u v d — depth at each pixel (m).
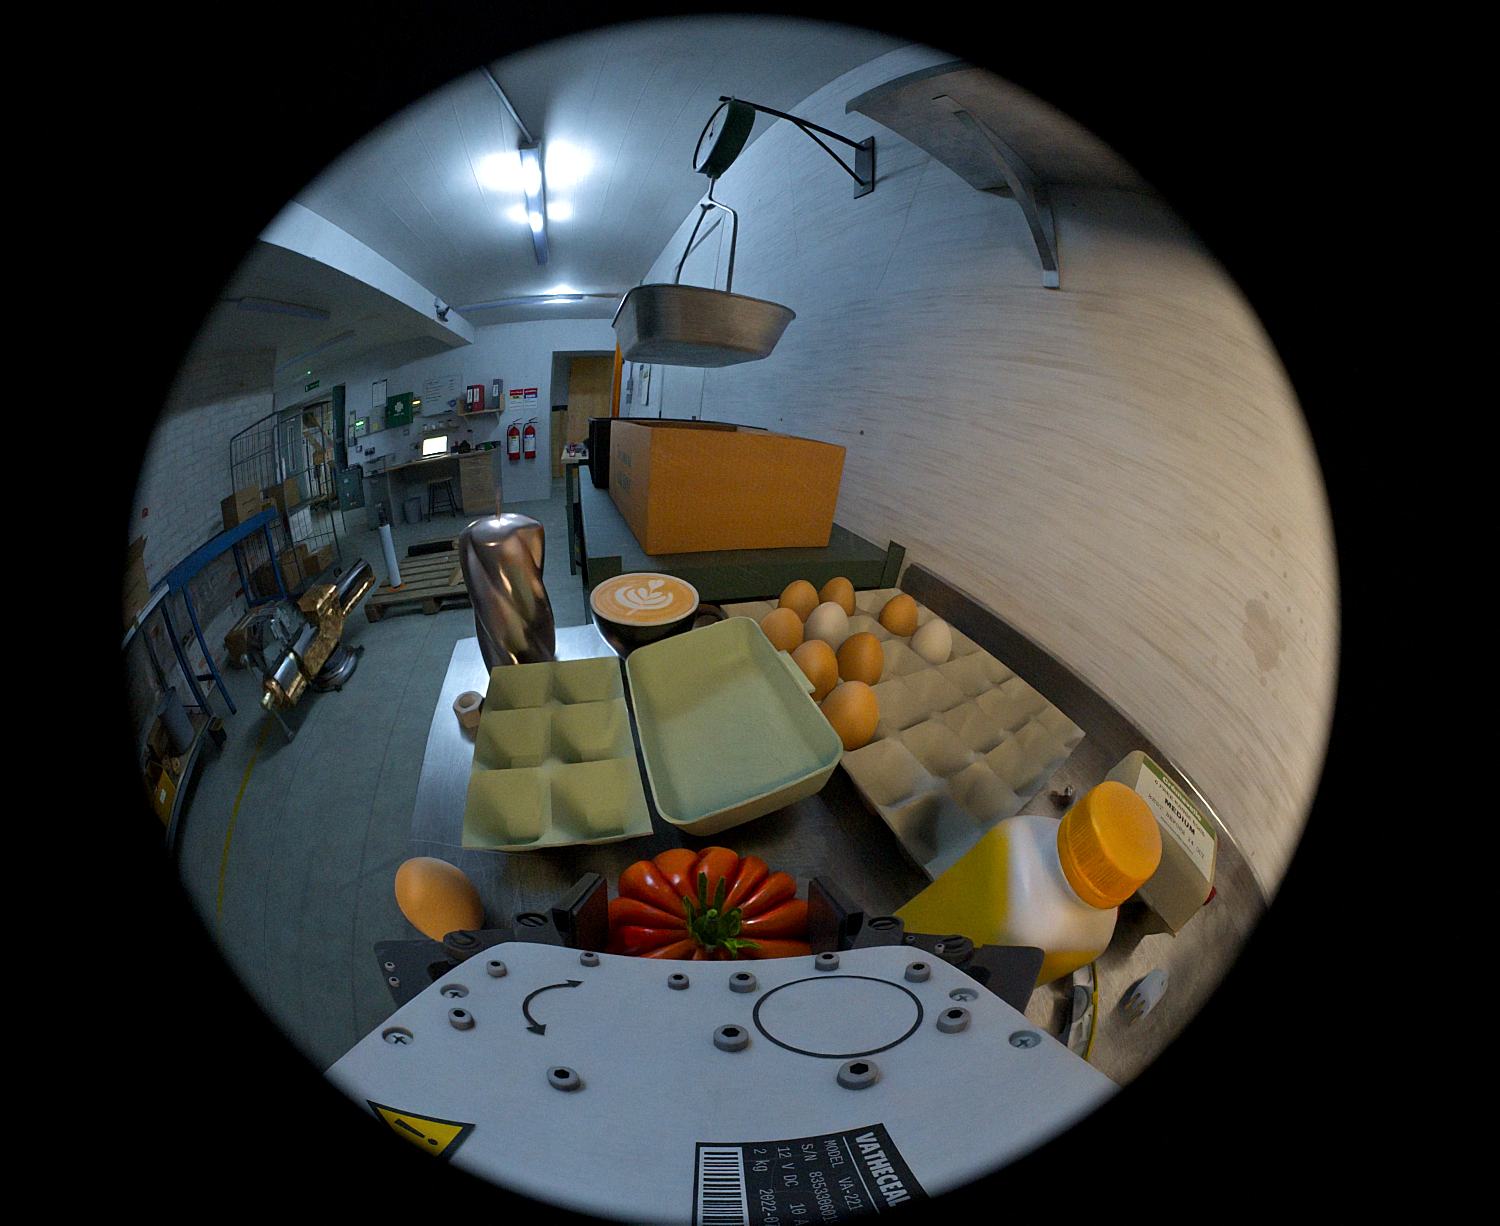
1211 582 0.140
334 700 1.122
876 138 0.247
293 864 0.445
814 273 0.583
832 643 0.329
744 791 0.215
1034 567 0.351
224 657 0.861
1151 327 0.112
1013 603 0.385
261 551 1.344
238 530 0.776
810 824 0.211
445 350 2.819
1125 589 0.243
